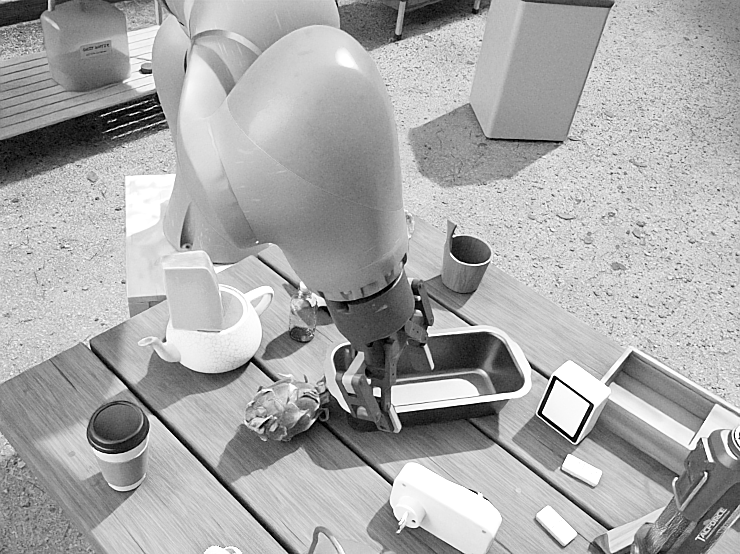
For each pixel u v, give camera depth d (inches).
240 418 37.46
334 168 19.34
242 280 45.33
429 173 111.97
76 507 32.77
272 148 19.02
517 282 48.32
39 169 100.99
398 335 26.50
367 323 24.10
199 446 35.92
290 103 18.73
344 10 156.90
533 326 45.28
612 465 37.97
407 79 135.44
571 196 111.56
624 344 88.22
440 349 40.39
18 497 64.29
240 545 32.32
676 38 167.74
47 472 33.90
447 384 40.81
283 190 19.44
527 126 120.48
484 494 35.75
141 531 32.27
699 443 23.27
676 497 24.38
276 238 21.11
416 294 27.60
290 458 36.01
